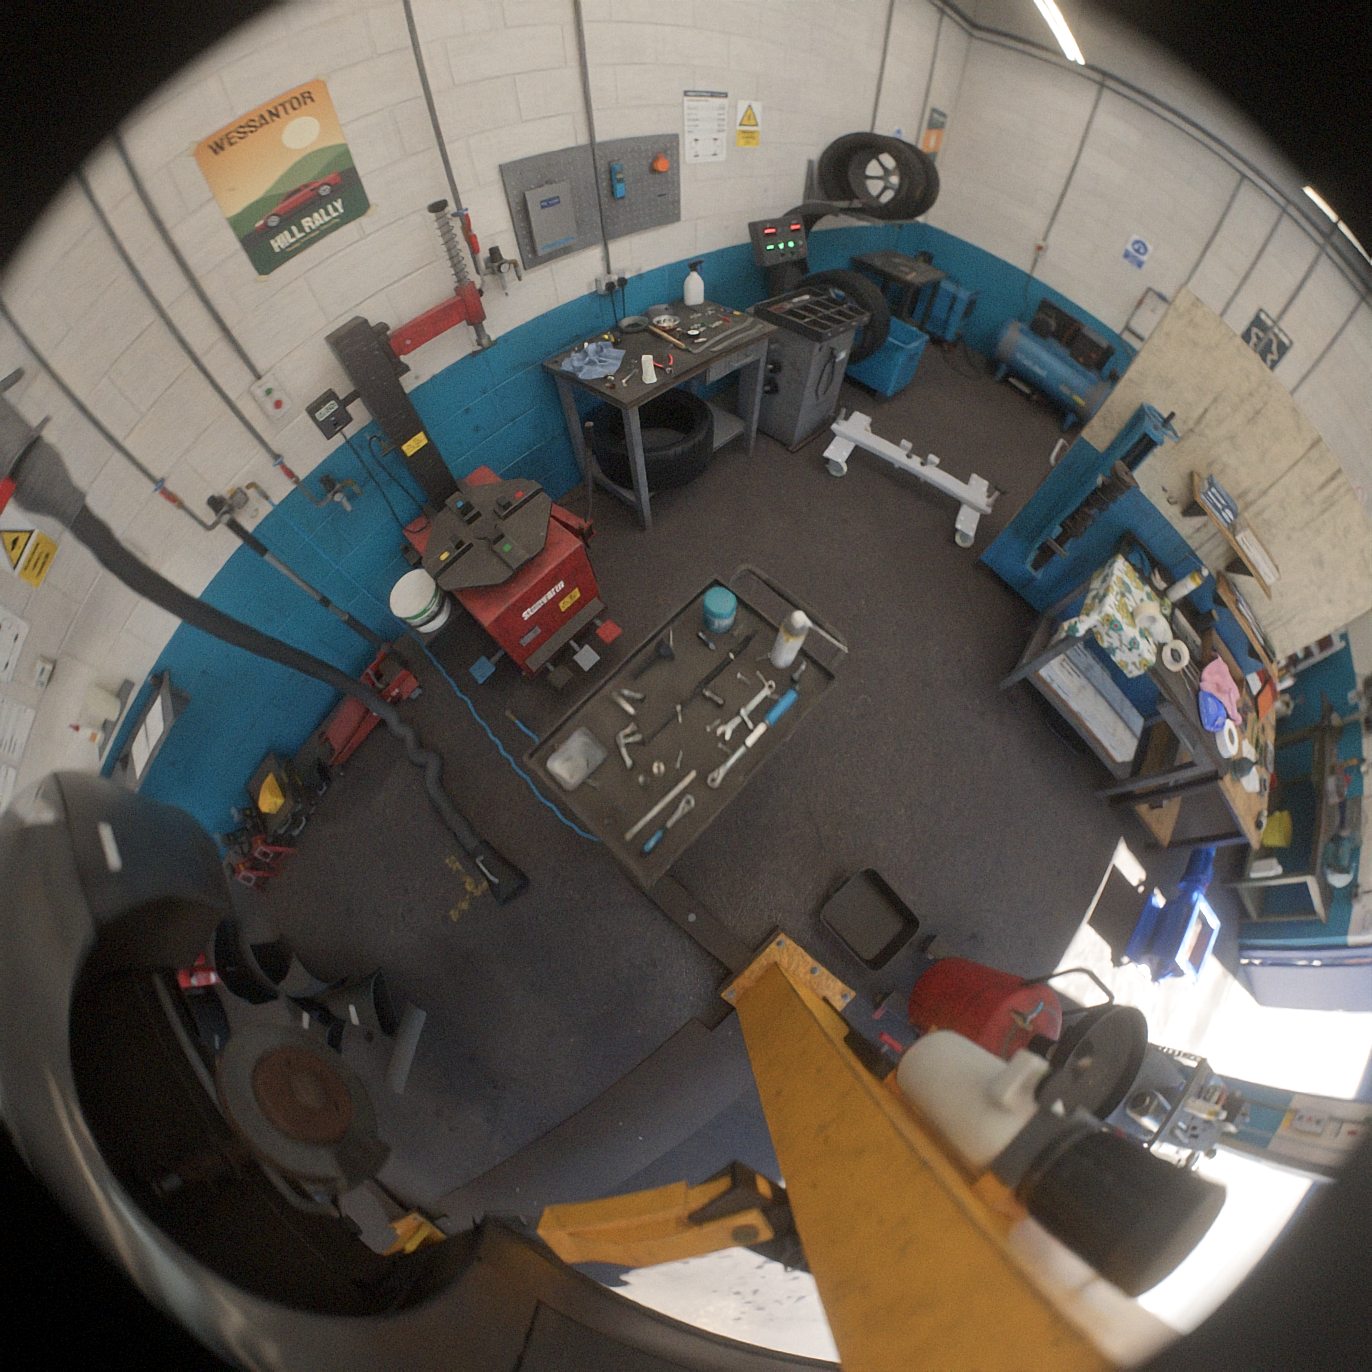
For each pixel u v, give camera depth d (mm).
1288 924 969
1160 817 1630
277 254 523
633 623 2222
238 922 1678
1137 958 1538
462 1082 1507
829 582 2288
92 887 224
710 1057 1561
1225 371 519
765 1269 1090
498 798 1959
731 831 1909
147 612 873
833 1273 255
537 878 1847
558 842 1898
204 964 1546
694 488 2499
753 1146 1419
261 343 716
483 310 1179
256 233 409
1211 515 831
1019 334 2501
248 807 1742
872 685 2108
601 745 1191
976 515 2281
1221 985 1325
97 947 228
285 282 623
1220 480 809
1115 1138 215
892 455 2356
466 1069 1534
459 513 1564
